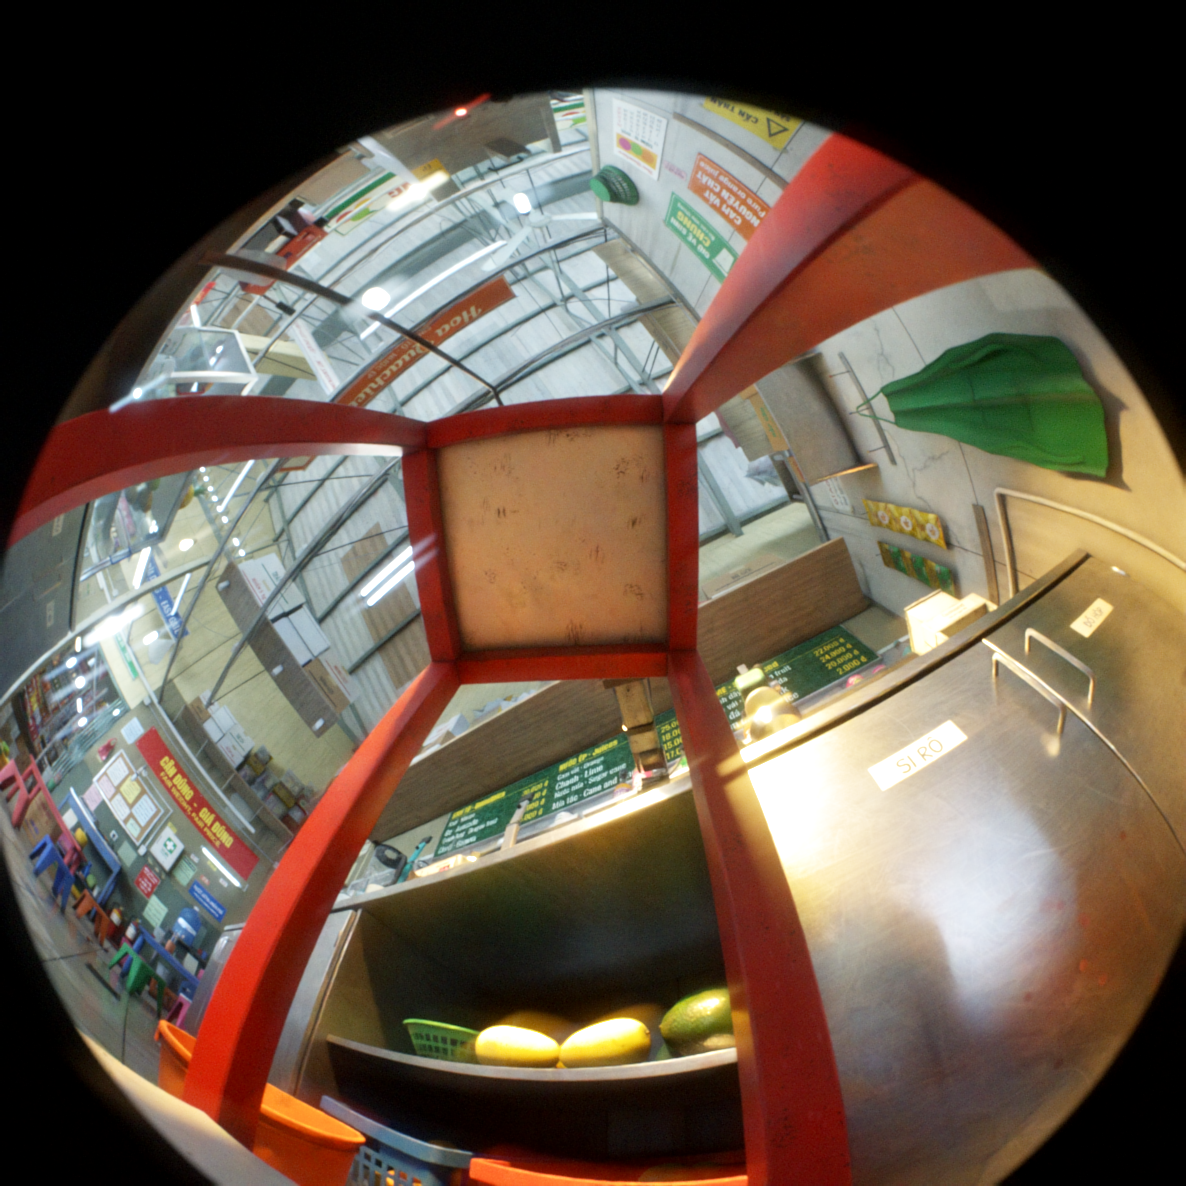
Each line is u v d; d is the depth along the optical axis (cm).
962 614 60.2
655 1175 25.1
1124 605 20.9
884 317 46.9
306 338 157.1
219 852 290.6
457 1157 27.0
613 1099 44.8
